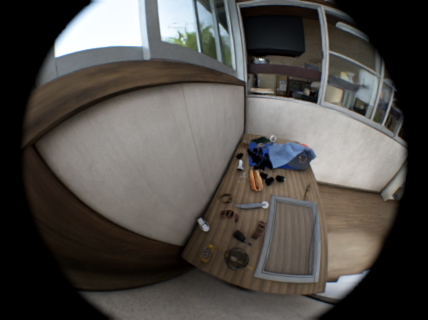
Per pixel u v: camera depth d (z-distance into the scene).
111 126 0.095
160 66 0.121
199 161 0.344
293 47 0.528
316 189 0.403
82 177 0.061
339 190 0.767
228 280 0.186
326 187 0.907
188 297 0.098
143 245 0.139
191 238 0.340
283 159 0.555
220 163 0.556
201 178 0.380
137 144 0.141
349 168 0.605
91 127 0.068
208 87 0.301
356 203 0.461
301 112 0.729
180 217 0.286
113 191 0.105
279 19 0.355
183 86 0.204
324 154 0.783
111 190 0.102
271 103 0.843
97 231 0.062
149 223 0.173
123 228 0.111
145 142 0.155
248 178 0.585
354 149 0.486
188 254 0.281
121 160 0.118
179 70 0.160
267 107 0.888
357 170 0.518
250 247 0.282
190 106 0.246
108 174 0.098
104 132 0.087
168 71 0.139
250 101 0.934
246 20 0.516
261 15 0.399
